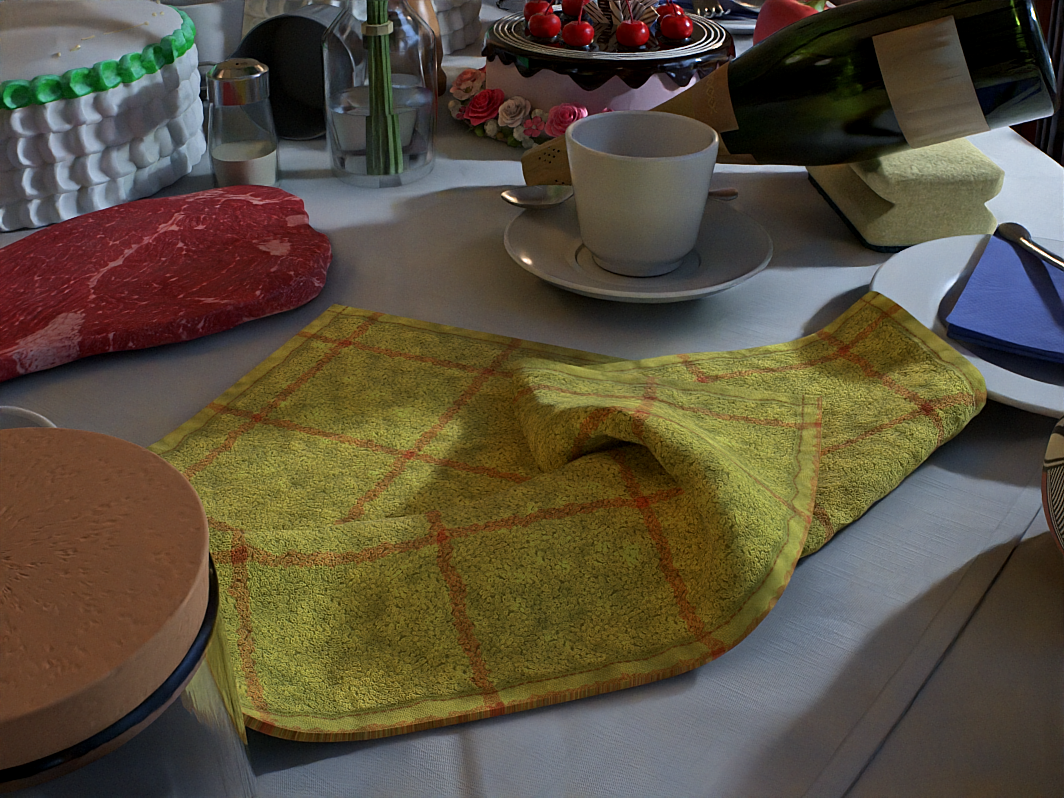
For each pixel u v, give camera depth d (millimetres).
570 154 638
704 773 378
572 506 460
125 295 623
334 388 571
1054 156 1755
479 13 1192
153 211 722
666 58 824
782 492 475
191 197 740
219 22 937
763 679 414
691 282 649
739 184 798
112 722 218
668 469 449
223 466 516
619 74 817
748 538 429
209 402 567
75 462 269
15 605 227
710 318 638
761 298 658
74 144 733
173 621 226
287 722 382
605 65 816
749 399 549
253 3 1027
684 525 454
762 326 630
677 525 454
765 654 424
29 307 610
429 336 613
